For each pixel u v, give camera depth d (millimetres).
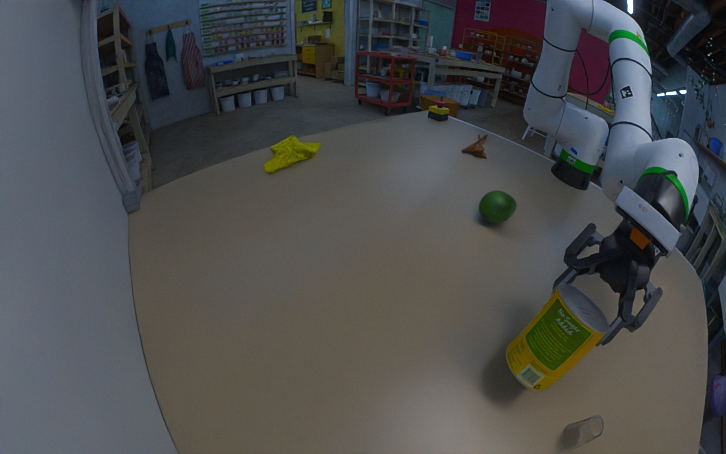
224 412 241
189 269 401
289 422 243
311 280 399
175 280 380
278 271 409
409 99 3552
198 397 249
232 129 3067
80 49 246
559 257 447
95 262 249
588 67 3717
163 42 2651
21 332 60
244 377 278
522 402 251
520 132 3573
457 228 505
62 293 143
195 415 232
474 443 221
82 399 100
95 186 329
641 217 162
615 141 306
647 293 170
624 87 280
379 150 773
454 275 413
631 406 192
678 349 219
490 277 409
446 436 231
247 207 537
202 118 3595
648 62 215
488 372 287
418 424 244
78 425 75
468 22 5530
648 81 231
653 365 228
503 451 208
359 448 225
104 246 301
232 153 2477
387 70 5189
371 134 878
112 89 1369
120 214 448
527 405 247
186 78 3216
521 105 5629
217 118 3521
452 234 490
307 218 513
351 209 539
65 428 57
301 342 321
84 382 117
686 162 139
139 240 447
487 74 3925
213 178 633
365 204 554
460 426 239
